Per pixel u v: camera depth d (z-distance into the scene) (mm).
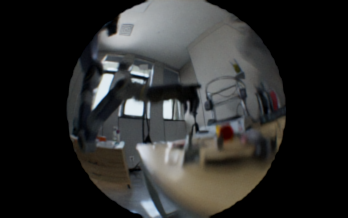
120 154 520
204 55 1087
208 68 1029
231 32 495
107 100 157
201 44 1132
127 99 215
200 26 882
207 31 939
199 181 57
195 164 107
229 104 750
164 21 768
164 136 1533
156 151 215
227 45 667
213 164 78
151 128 1414
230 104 738
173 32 1108
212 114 699
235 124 282
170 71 2309
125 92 185
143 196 341
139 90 182
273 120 122
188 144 126
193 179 64
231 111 721
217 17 458
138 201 228
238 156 56
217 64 883
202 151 179
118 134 761
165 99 234
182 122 1933
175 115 2399
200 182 55
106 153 417
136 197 284
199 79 1186
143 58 1687
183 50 1694
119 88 169
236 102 672
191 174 77
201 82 1147
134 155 1046
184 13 554
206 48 1035
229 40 603
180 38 1296
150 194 181
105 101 155
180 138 1762
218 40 781
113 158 450
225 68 779
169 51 1707
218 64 869
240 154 56
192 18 681
